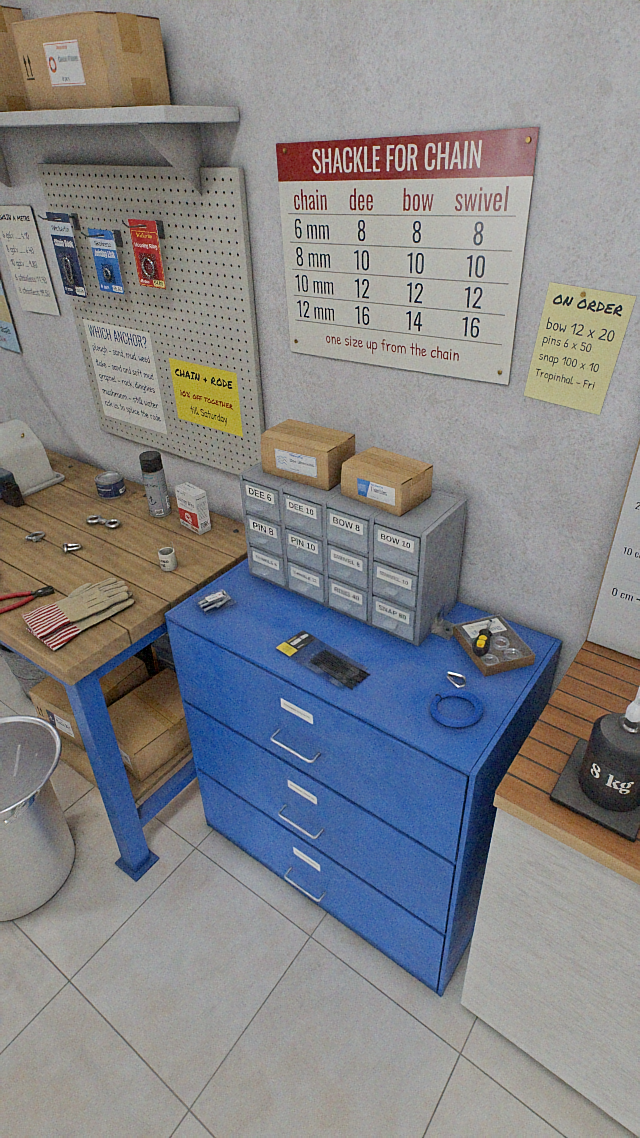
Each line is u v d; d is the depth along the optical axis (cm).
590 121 101.9
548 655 143.8
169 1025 161.4
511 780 111.7
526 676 138.4
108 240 166.7
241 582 170.0
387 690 135.7
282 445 148.8
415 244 126.5
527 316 120.7
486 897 129.5
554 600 145.9
